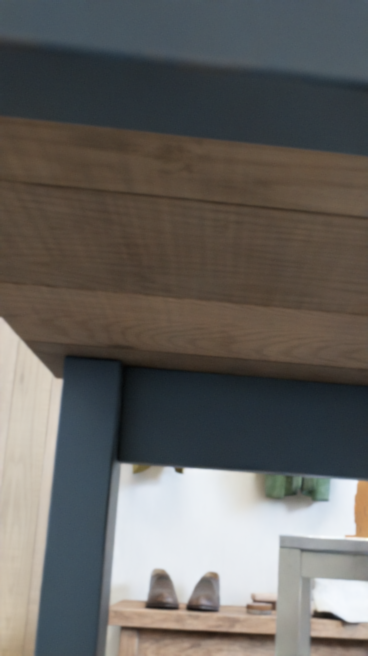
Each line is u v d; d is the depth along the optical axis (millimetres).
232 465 748
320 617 1789
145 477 2105
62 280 526
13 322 635
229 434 755
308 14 136
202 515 2098
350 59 134
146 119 148
